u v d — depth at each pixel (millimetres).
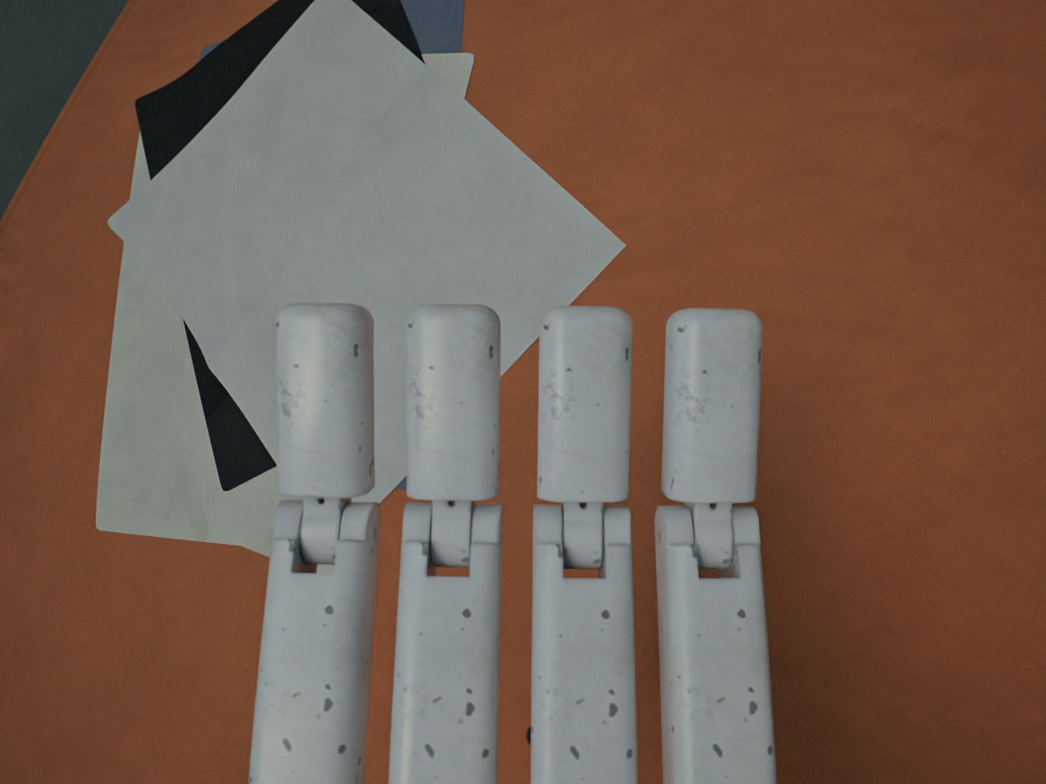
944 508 265
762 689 97
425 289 365
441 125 373
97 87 509
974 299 270
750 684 97
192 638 398
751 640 99
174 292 436
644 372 318
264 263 408
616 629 99
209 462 407
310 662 97
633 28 343
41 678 447
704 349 102
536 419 335
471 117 369
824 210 297
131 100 489
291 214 406
